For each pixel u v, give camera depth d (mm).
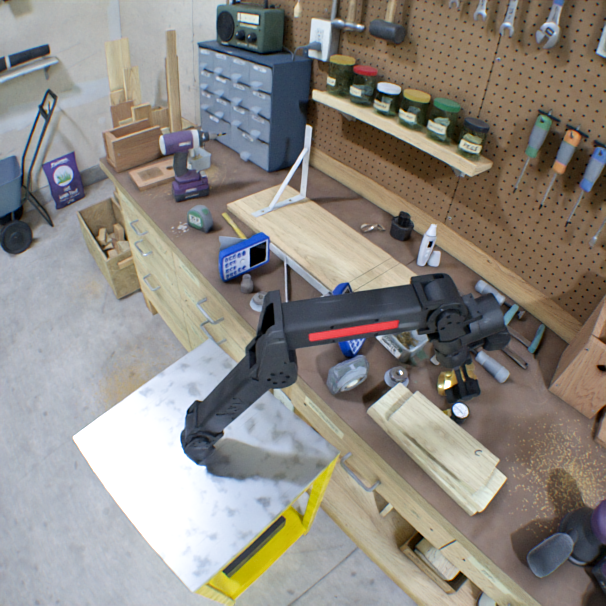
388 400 801
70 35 2105
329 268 1081
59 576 1165
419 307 532
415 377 890
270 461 819
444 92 948
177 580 1253
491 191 992
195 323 1416
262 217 1215
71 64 2257
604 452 772
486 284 1084
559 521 663
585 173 730
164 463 787
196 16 1618
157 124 2047
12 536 1221
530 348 961
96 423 824
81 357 1873
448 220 1149
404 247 1208
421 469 741
